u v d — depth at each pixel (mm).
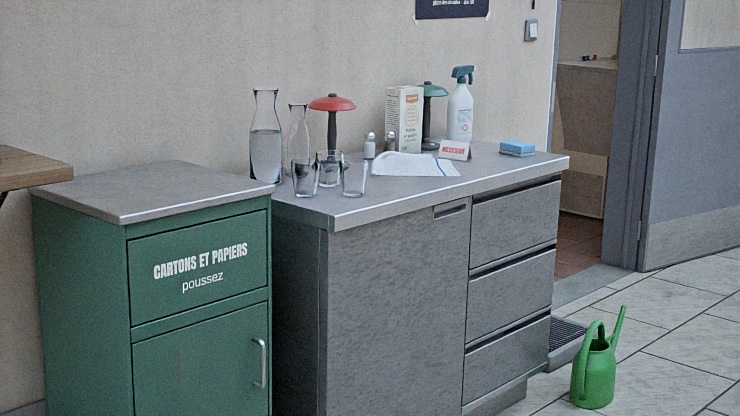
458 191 2646
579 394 3249
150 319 2051
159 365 2093
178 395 2151
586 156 5697
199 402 2203
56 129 2241
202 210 2100
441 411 2835
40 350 2323
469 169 2836
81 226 2058
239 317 2246
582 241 5281
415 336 2663
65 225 2106
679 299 4388
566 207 5856
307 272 2390
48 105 2214
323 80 2872
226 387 2258
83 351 2151
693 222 4898
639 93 4577
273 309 2511
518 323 3073
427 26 3190
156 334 2070
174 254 2066
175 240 2061
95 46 2276
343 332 2425
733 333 3991
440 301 2721
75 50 2238
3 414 2267
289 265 2434
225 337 2225
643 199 4691
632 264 4778
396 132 2990
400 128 2980
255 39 2642
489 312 2929
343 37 2900
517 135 3731
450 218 2680
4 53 2111
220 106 2595
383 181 2655
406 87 3008
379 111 3090
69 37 2221
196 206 2075
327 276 2344
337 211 2326
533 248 3053
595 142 4935
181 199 2080
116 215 1944
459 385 2881
